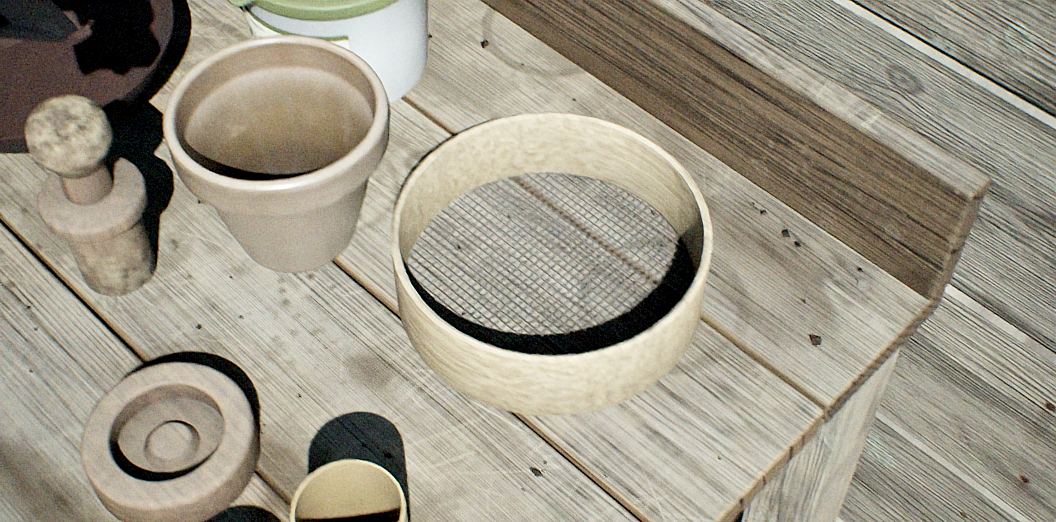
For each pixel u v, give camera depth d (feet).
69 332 2.404
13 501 2.188
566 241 2.546
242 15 2.930
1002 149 2.274
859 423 2.753
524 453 2.261
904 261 2.446
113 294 2.439
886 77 2.370
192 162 2.212
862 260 2.525
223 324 2.419
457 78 2.815
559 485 2.224
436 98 2.778
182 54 2.852
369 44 2.595
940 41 2.234
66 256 2.511
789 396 2.336
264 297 2.457
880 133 2.320
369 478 1.993
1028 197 2.293
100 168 2.255
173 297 2.455
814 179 2.495
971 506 2.915
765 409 2.319
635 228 2.567
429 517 2.185
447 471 2.238
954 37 2.208
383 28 2.583
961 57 2.222
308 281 2.481
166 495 2.105
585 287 2.462
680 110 2.667
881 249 2.472
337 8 2.480
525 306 2.450
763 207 2.604
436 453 2.259
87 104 2.196
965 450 2.816
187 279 2.481
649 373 2.300
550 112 2.756
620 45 2.686
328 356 2.378
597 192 2.622
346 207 2.360
